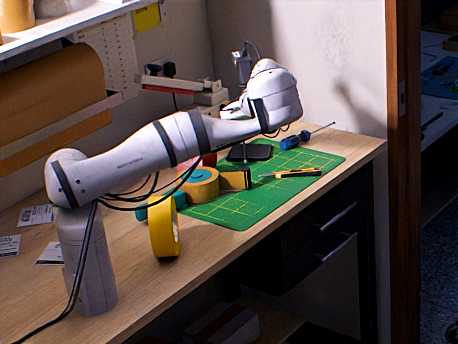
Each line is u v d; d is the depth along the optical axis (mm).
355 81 2457
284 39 2519
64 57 2026
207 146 1643
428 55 3476
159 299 1782
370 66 2406
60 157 1602
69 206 1603
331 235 2359
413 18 2341
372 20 2332
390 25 2301
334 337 2835
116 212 2112
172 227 1860
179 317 2893
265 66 1952
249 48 2605
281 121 1667
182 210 2101
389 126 2458
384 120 2467
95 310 1736
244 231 2013
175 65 2570
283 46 2533
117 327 1701
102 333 1685
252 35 2575
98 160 1585
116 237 2007
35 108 1955
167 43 2516
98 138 2381
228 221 2051
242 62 2154
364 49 2390
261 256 2214
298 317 2895
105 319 1726
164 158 1623
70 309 1659
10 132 1911
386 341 2876
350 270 2812
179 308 2881
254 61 2618
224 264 1927
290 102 1665
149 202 1862
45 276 1870
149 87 2332
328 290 2909
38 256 1943
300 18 2454
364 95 2463
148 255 1934
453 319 3238
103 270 1709
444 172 3904
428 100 3056
